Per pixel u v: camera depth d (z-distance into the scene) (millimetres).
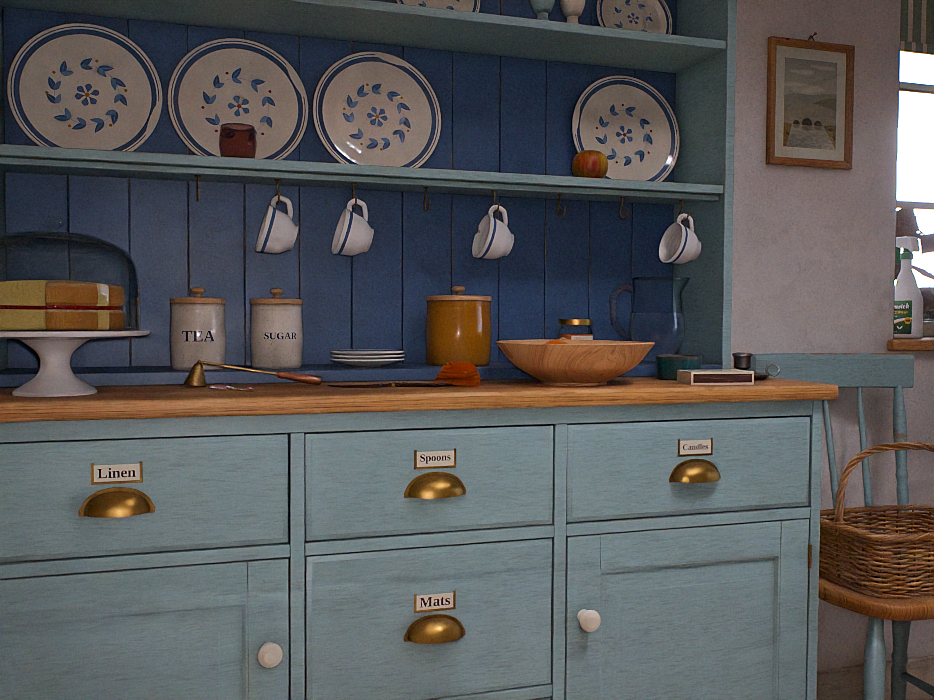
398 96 1848
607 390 1512
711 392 1571
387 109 1838
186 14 1668
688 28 2004
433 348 1783
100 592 1298
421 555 1442
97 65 1674
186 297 1624
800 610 1670
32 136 1617
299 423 1375
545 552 1508
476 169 1917
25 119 1618
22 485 1261
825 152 2190
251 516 1358
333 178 1645
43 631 1283
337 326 1840
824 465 2237
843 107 2201
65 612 1285
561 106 1971
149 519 1314
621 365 1556
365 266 1852
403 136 1842
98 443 1291
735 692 1635
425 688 1453
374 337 1864
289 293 1808
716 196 1891
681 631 1596
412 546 1438
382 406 1393
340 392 1425
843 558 1839
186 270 1746
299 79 1775
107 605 1302
